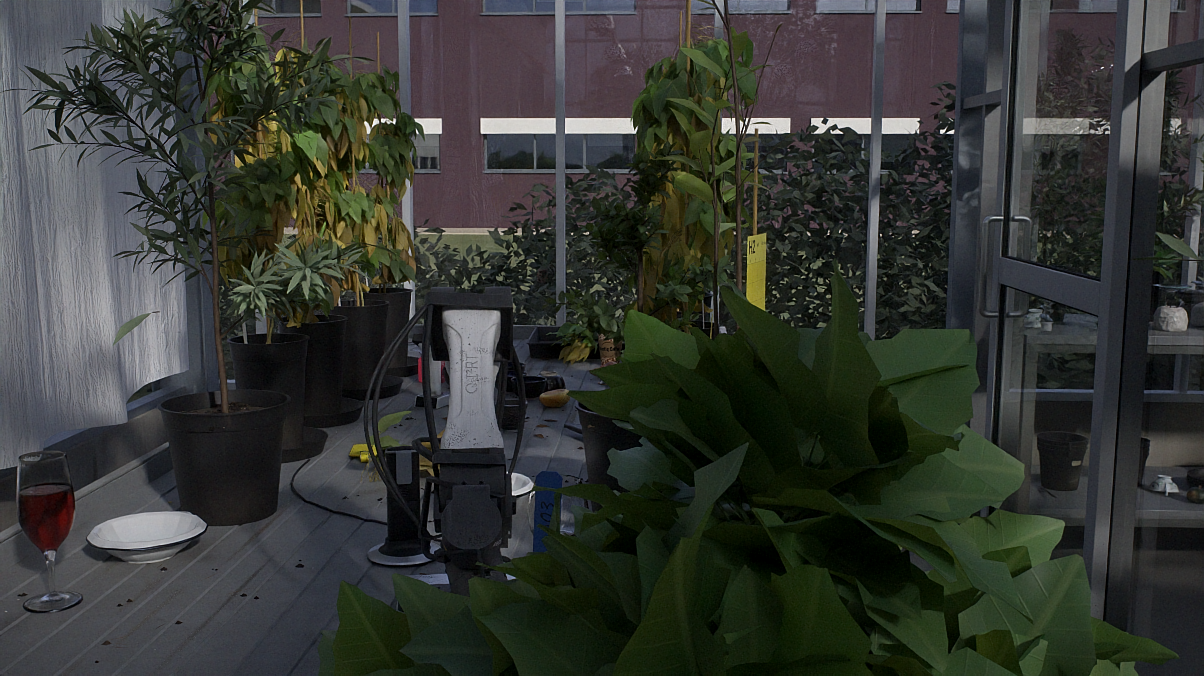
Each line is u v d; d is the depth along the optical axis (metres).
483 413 1.224
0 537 1.656
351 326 2.889
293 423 2.310
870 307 4.465
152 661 1.345
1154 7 2.625
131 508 1.959
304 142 2.233
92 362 3.450
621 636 0.445
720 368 0.499
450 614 0.511
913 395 0.497
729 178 2.157
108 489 1.962
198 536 1.695
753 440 0.470
